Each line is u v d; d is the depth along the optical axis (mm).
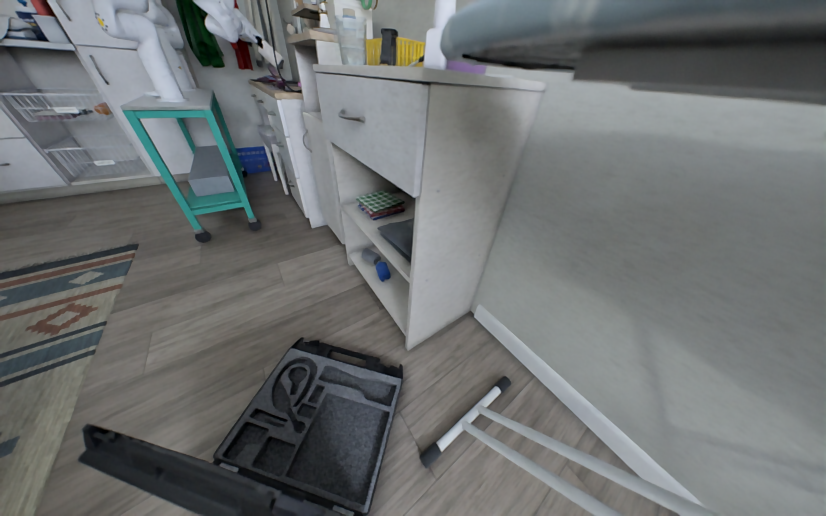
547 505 584
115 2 831
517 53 248
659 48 150
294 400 694
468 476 617
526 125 580
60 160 1574
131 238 1308
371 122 537
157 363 784
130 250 1221
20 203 1516
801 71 115
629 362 585
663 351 520
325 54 804
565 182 580
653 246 480
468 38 194
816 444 384
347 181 992
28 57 1508
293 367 776
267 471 586
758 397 423
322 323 959
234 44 1942
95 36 1351
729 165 373
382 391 757
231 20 1121
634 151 460
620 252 530
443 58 472
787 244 351
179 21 1793
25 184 1473
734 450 472
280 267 1208
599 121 490
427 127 414
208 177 1298
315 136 1068
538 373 833
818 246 331
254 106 2322
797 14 71
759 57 123
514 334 888
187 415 676
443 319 932
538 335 795
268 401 687
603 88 469
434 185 502
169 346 834
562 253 641
